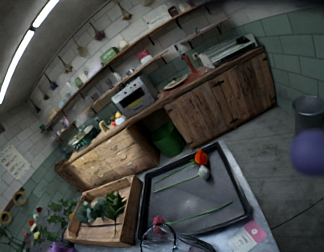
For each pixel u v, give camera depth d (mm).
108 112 2319
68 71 1903
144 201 475
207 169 441
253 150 1334
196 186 437
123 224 378
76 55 1828
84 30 1638
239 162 1340
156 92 1955
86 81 1831
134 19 1597
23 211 1371
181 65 1920
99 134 2153
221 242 251
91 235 466
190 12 1502
